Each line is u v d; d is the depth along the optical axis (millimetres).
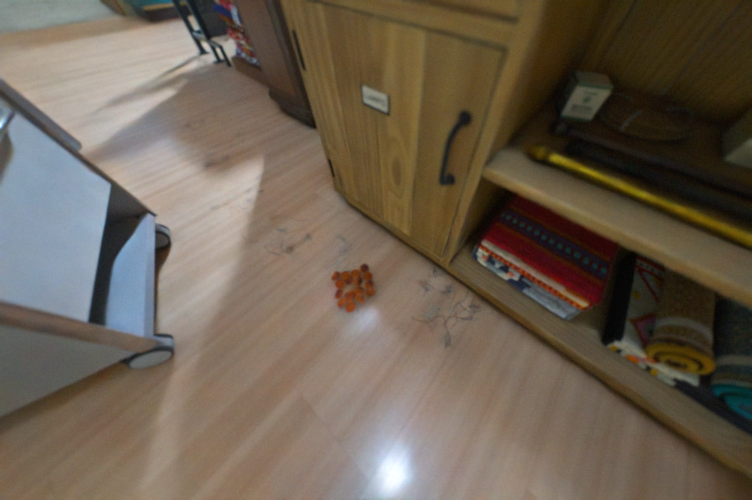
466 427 488
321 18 382
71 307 375
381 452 463
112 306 506
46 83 1396
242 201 858
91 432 472
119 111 1220
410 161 455
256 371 540
